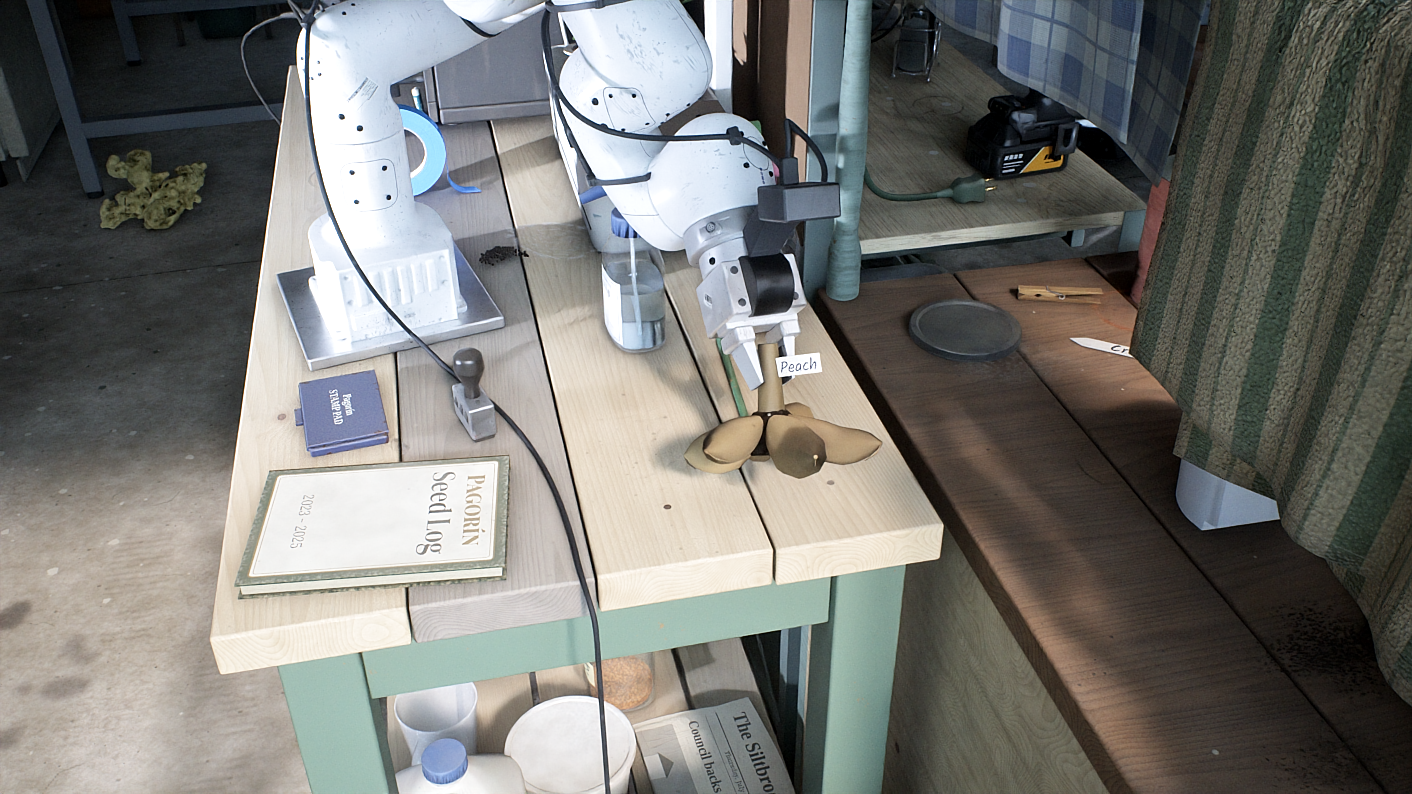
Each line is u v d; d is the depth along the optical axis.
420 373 1.141
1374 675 0.851
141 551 2.281
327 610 0.884
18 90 3.545
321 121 1.105
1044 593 0.922
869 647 1.072
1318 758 0.793
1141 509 1.002
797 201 0.819
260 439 1.057
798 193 0.818
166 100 4.205
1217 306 0.721
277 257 1.335
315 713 0.972
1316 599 0.914
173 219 3.398
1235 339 0.710
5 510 2.383
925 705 1.144
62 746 1.905
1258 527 0.982
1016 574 0.939
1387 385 0.616
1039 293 1.280
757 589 1.022
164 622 2.127
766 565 0.942
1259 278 0.686
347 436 1.037
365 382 1.105
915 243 1.375
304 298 1.234
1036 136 1.467
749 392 1.111
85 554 2.275
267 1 4.499
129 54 4.469
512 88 1.616
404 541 0.924
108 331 2.938
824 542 0.941
